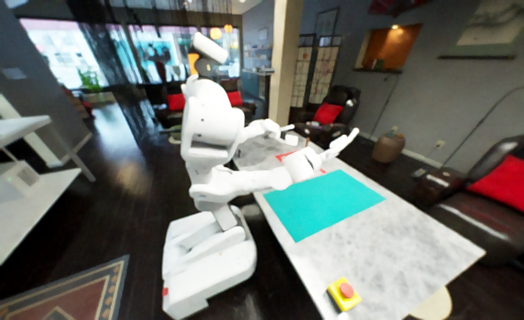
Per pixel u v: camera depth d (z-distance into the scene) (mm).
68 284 1171
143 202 1827
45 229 1559
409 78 2329
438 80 2073
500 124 1732
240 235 989
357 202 861
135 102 3485
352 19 2851
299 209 830
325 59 2997
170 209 1736
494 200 1375
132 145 3025
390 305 510
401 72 2378
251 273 998
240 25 6988
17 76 2130
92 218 1657
